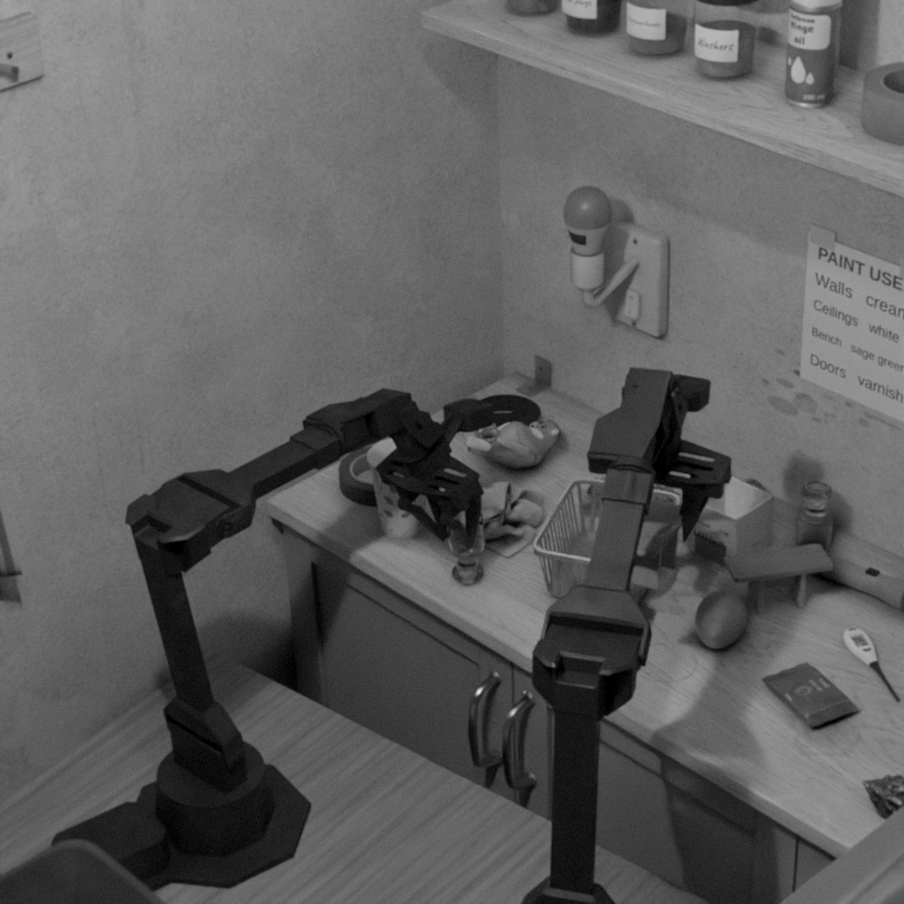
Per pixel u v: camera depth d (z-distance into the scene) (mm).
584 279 2648
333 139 2653
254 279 2649
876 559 2610
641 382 2169
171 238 2531
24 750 2681
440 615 2574
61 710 2700
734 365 2701
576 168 2772
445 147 2798
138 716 2648
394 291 2835
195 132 2495
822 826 2209
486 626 2522
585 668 2010
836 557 2569
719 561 2611
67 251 2430
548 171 2815
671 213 2675
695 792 2371
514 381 3007
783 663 2442
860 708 2369
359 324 2812
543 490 2766
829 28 2229
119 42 2370
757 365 2670
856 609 2525
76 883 323
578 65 2400
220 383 2676
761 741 2327
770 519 2618
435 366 2950
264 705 2658
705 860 2422
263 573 2865
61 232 2414
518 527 2685
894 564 2600
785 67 2374
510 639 2498
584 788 2038
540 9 2532
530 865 2399
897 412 2522
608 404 2916
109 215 2453
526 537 2665
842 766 2288
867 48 2344
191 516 2224
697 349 2740
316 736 2604
